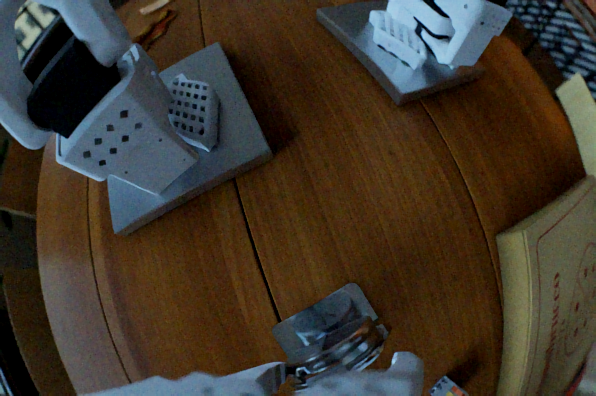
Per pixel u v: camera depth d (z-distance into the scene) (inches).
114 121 2.55
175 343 5.66
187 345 5.63
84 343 5.58
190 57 7.79
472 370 4.46
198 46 8.92
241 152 6.34
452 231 5.93
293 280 6.01
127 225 6.11
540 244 3.95
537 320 3.27
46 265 6.69
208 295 6.04
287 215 6.49
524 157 6.25
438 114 6.99
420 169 6.52
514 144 6.44
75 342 5.56
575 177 5.53
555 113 6.67
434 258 5.79
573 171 5.64
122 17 12.44
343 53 7.99
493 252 5.55
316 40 8.31
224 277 6.16
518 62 7.79
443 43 5.71
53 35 33.92
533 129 6.58
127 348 5.59
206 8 10.12
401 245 6.00
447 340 5.02
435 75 6.67
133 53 4.52
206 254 6.37
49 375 5.95
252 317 5.81
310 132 7.11
